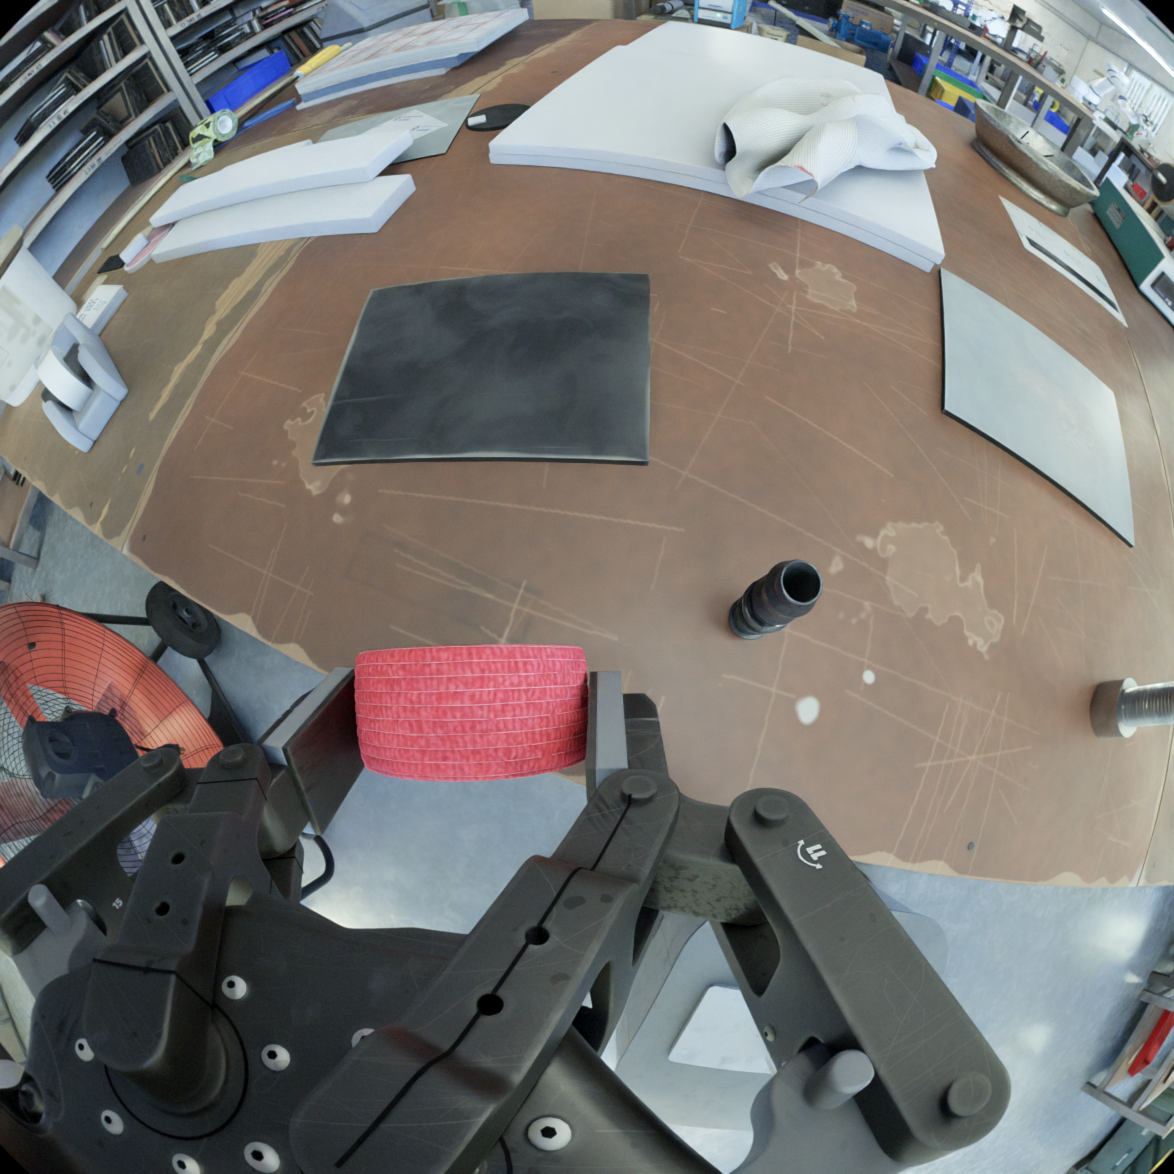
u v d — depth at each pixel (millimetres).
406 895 837
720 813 70
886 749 167
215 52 647
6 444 255
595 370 203
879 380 203
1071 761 156
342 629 187
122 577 1031
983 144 262
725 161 214
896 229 206
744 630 168
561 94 255
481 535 193
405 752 85
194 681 953
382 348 213
